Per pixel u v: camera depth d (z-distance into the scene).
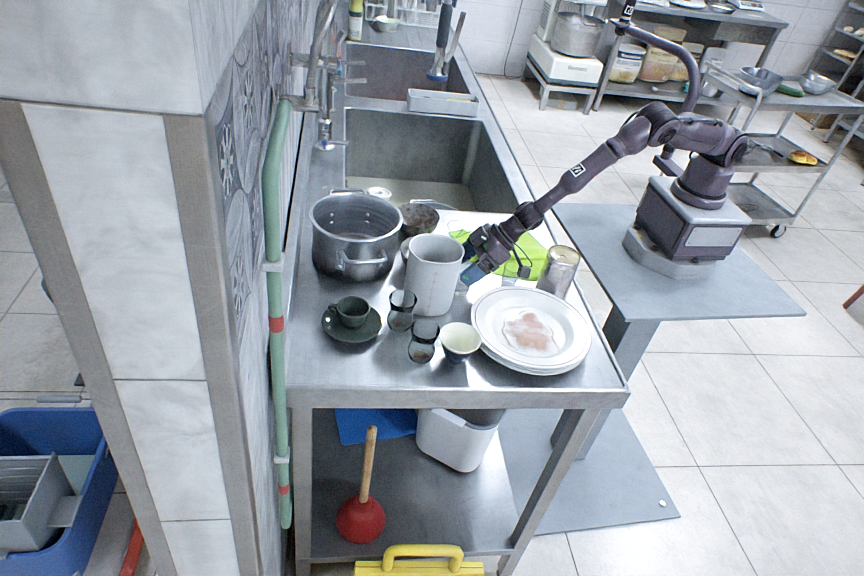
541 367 1.065
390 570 1.155
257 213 0.749
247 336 0.700
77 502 1.404
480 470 1.734
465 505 1.636
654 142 1.095
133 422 0.639
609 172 3.999
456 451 1.645
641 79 5.098
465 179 2.211
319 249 1.218
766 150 3.364
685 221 1.321
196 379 0.604
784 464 2.177
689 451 2.161
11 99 0.398
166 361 0.581
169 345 0.567
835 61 5.575
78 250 0.484
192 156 0.437
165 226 0.477
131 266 0.500
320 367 1.040
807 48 5.456
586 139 4.409
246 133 0.629
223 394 0.621
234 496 0.757
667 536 1.871
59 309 0.521
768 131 5.166
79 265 0.494
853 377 2.637
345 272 1.219
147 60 0.390
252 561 0.884
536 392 1.067
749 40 4.659
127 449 0.667
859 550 1.936
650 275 1.406
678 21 5.155
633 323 1.589
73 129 0.416
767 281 1.462
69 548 1.399
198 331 0.557
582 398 1.095
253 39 0.653
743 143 1.256
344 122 1.876
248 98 0.633
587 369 1.134
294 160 1.401
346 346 1.090
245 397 0.702
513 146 4.110
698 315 1.306
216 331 0.559
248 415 0.735
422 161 2.147
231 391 0.619
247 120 0.633
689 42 5.292
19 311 2.232
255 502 0.846
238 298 0.619
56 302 0.515
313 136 1.765
